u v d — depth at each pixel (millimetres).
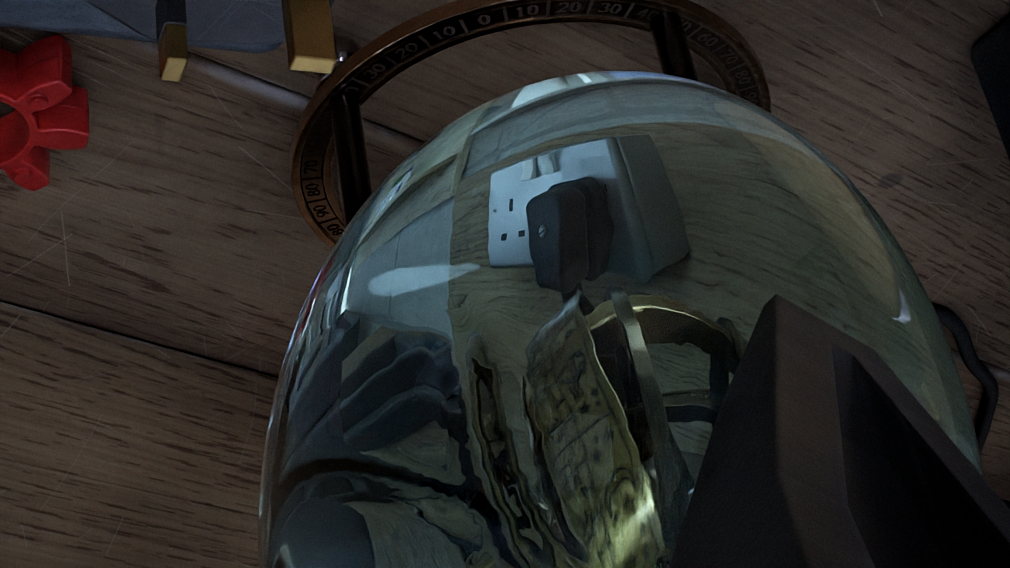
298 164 424
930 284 560
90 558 460
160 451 495
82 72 412
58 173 442
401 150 458
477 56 430
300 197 435
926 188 512
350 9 409
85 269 480
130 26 329
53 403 478
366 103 439
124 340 507
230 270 492
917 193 513
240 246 483
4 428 462
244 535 500
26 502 455
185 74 419
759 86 427
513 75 439
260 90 429
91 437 481
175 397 509
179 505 490
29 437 466
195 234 474
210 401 518
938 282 560
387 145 455
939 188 513
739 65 419
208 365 524
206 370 523
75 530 461
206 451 507
